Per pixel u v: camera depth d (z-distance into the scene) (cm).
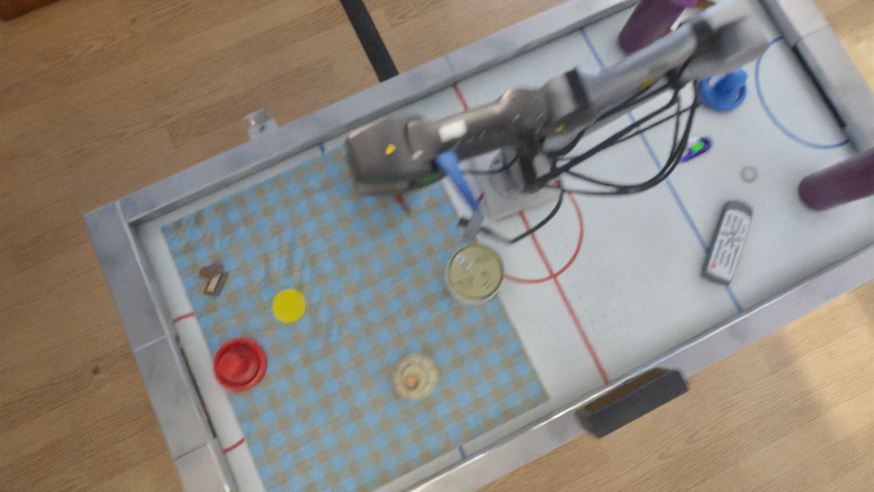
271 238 97.4
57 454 161.7
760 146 102.8
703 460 165.5
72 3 188.0
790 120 103.9
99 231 93.5
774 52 106.4
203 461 87.2
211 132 180.7
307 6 189.8
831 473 165.7
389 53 187.3
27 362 166.2
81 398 164.7
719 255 96.6
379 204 98.9
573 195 100.2
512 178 91.9
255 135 107.3
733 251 96.7
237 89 183.7
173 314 94.7
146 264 94.6
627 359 95.1
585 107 66.8
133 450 162.4
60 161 177.8
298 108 182.9
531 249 98.2
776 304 93.9
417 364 90.5
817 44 103.0
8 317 168.5
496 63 103.7
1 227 173.5
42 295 169.9
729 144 102.7
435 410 92.7
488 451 88.6
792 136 103.3
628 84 65.7
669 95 104.2
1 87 181.9
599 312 96.4
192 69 184.6
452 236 98.2
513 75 104.2
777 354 171.8
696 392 169.1
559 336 95.5
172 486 160.8
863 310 175.0
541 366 94.5
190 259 96.4
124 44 185.7
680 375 83.0
